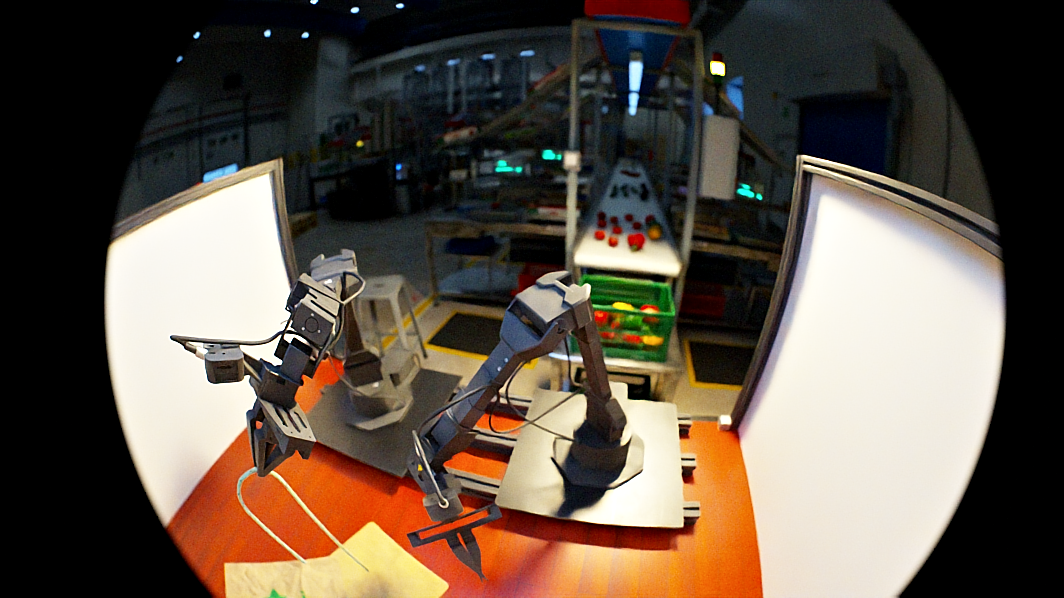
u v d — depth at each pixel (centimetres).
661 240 200.7
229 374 21.2
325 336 31.2
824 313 49.2
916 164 167.1
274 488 55.8
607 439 67.4
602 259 170.2
